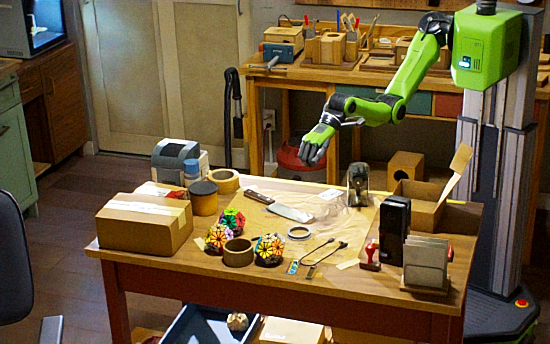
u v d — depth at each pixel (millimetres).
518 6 2802
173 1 4570
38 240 4219
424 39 2750
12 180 4170
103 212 2424
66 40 4880
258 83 3927
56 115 4745
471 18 2671
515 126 2897
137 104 4986
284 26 4369
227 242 2363
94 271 3935
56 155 4794
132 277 2486
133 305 3669
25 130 4219
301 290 2252
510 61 2717
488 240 3136
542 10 2753
